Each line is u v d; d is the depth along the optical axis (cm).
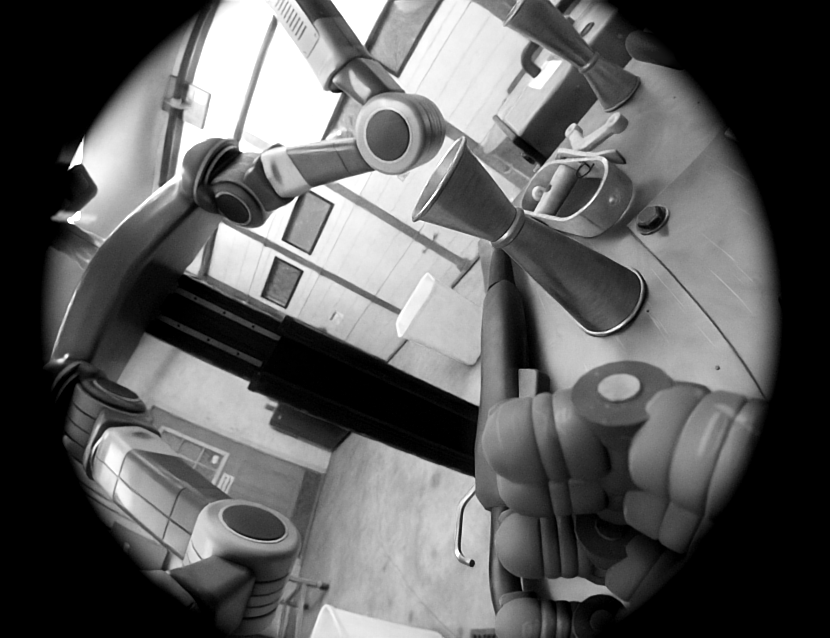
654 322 15.3
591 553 5.5
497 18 163.7
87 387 34.2
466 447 74.4
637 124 23.1
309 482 354.3
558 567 5.8
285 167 44.1
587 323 17.9
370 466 263.4
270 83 195.3
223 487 304.0
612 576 5.2
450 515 148.6
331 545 254.6
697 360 12.5
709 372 11.9
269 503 318.0
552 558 5.8
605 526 5.8
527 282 27.6
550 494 5.6
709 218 13.8
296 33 34.4
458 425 74.9
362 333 333.3
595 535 5.7
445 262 271.2
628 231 19.6
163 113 212.9
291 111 206.2
